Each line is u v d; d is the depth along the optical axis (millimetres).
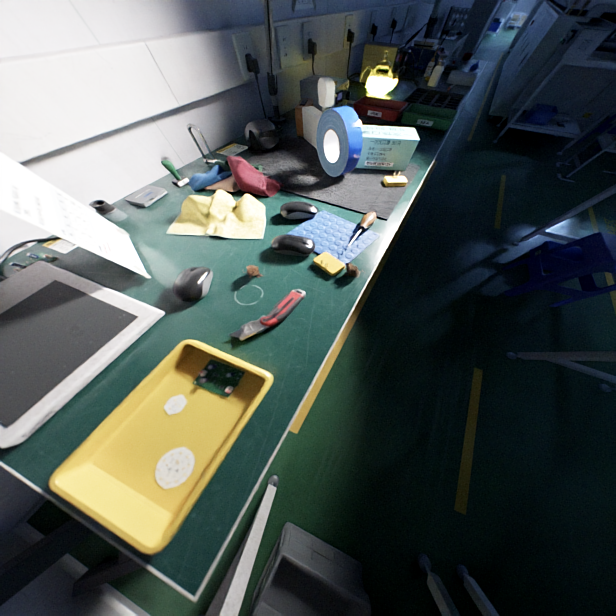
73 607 544
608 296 1224
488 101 3166
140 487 197
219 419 229
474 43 3944
